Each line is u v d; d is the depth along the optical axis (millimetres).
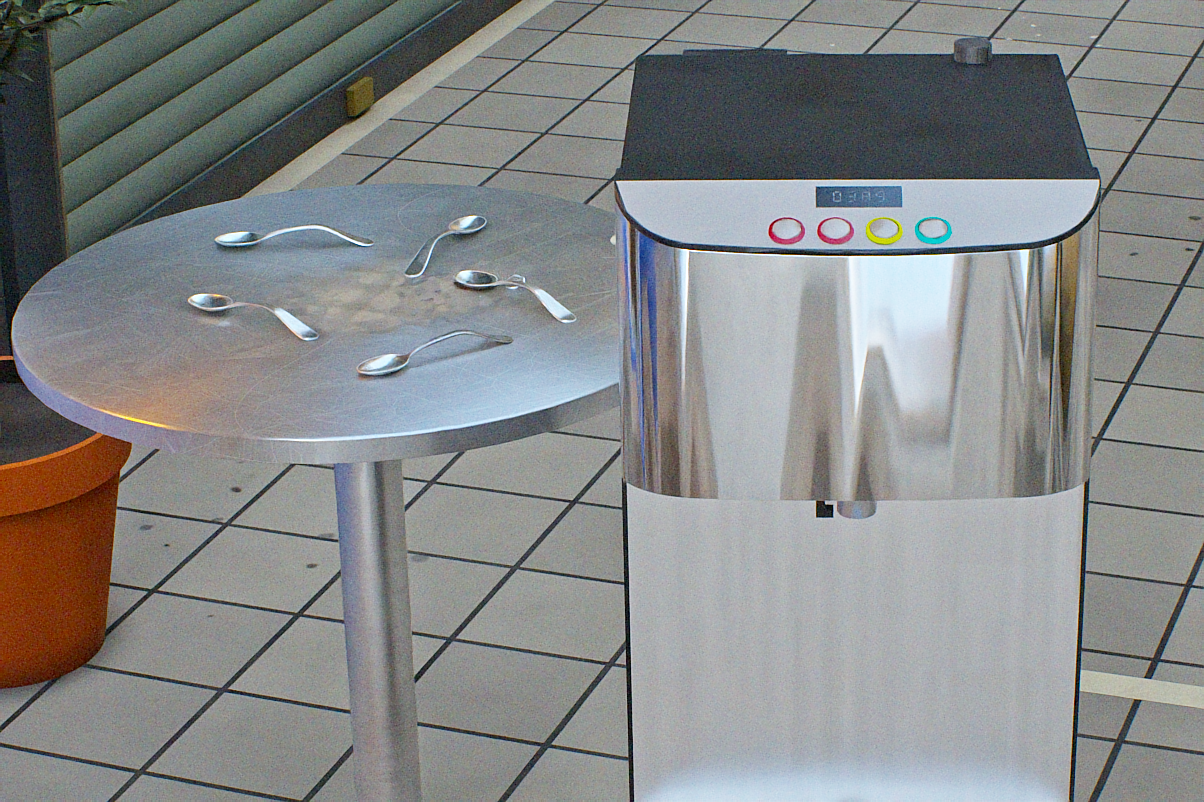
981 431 1913
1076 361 1912
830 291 1878
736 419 1918
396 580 2718
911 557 2011
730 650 2046
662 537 2015
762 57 2158
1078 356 1912
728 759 2079
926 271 1870
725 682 2055
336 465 2682
